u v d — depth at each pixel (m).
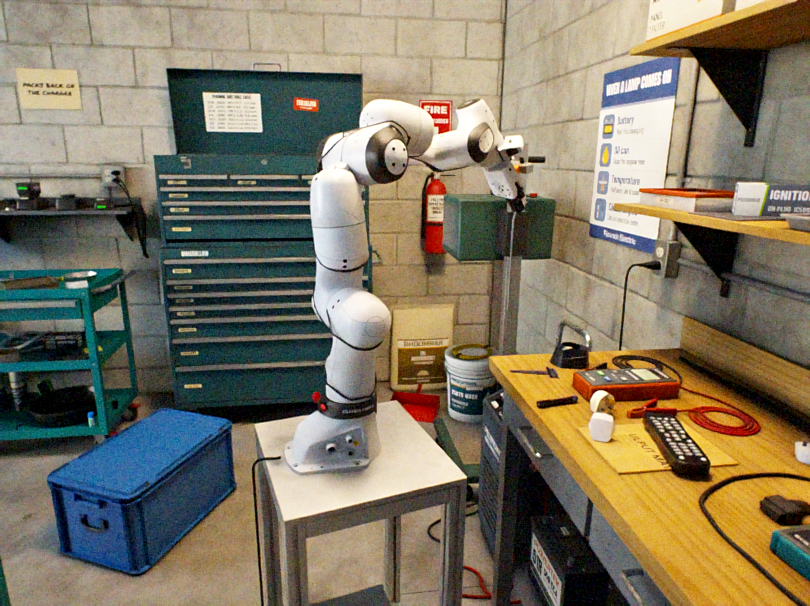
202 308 2.737
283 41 3.003
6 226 3.036
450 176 3.320
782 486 0.941
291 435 1.326
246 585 1.890
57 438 2.856
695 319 1.566
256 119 3.036
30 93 2.892
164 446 2.174
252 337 2.812
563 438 1.096
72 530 1.996
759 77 1.323
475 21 3.118
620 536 0.865
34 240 3.083
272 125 3.061
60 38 2.852
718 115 1.474
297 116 3.060
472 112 1.399
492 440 1.950
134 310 3.258
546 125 2.615
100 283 2.611
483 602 1.827
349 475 1.162
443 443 2.563
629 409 1.225
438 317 3.378
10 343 2.817
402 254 3.401
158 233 3.167
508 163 1.509
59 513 1.983
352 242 1.092
